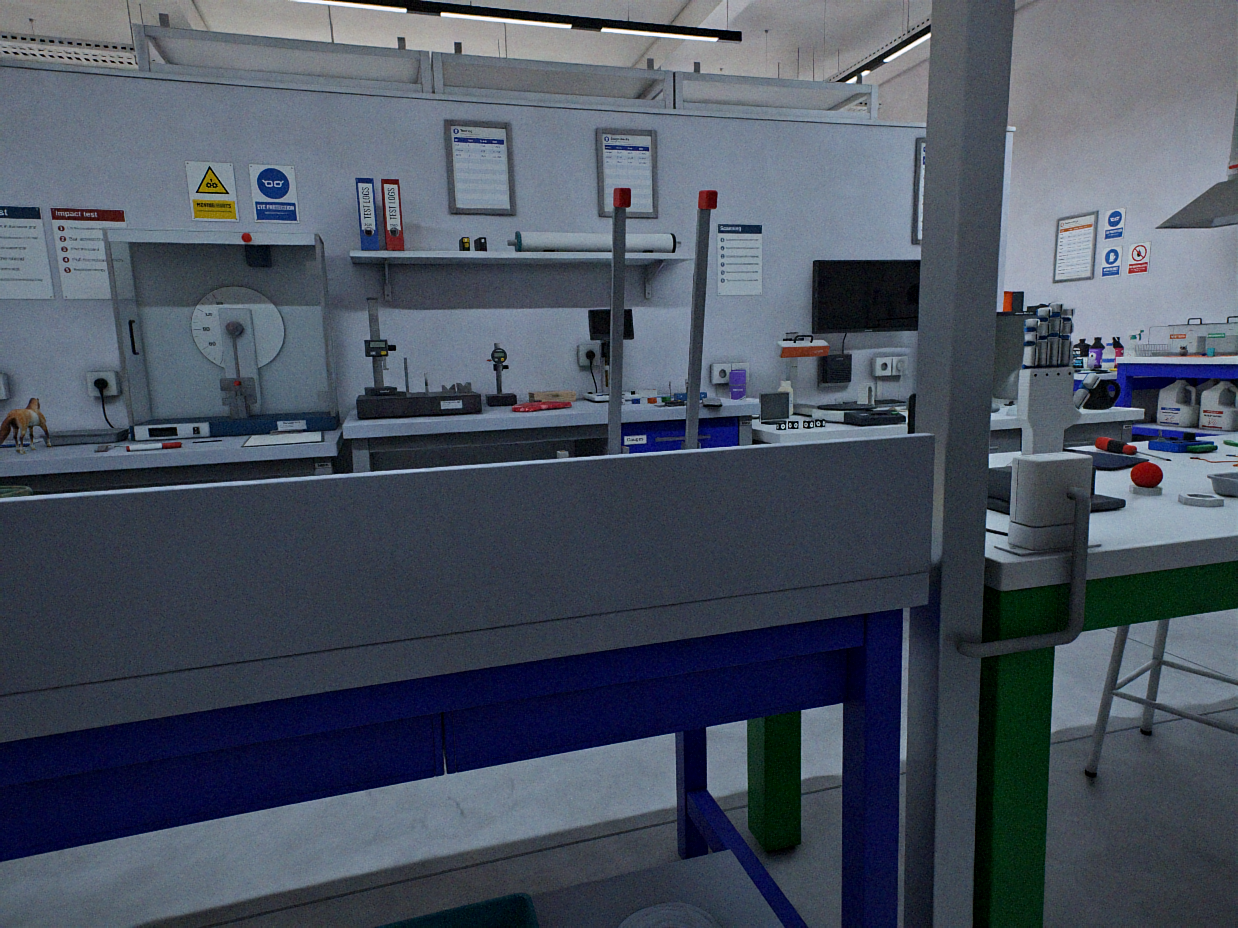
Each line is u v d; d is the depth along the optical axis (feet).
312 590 2.307
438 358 10.129
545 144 10.148
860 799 3.119
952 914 3.236
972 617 3.057
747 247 11.150
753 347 11.405
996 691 3.152
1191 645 8.777
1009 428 9.648
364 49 9.667
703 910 3.740
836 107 12.597
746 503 2.684
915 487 2.877
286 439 7.970
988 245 2.839
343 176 9.513
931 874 3.202
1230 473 4.238
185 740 2.339
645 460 2.554
